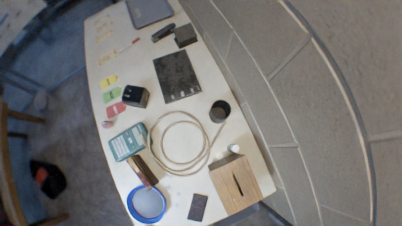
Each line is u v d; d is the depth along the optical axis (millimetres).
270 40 302
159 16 774
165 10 783
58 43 1640
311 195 354
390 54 75
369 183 152
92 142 1371
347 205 212
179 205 594
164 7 789
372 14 75
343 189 223
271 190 603
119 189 603
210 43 674
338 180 237
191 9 691
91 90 691
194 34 686
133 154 608
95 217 1222
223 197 453
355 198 188
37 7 525
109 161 626
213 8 471
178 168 624
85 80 1501
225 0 377
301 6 179
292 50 258
